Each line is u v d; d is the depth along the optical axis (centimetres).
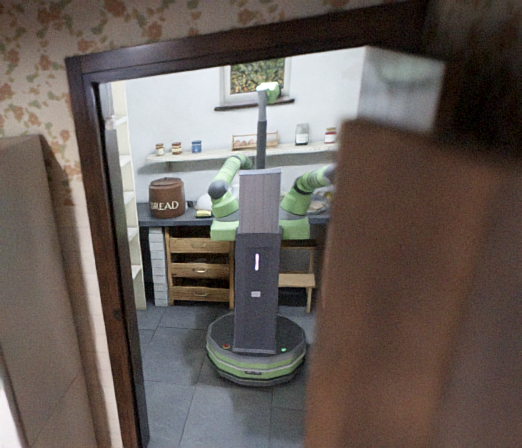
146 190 413.6
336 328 39.0
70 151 179.4
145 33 150.1
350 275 35.2
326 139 333.9
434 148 23.7
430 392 25.6
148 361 341.7
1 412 170.3
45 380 193.9
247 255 260.6
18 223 167.1
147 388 314.2
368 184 31.1
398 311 28.4
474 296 21.3
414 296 26.4
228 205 272.3
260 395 292.2
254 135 351.2
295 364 293.9
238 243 259.0
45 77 168.6
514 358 19.1
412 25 125.4
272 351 286.0
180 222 363.2
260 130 242.9
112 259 195.6
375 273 31.1
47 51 163.8
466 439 22.7
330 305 40.0
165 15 145.6
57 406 206.4
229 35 141.3
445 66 60.2
